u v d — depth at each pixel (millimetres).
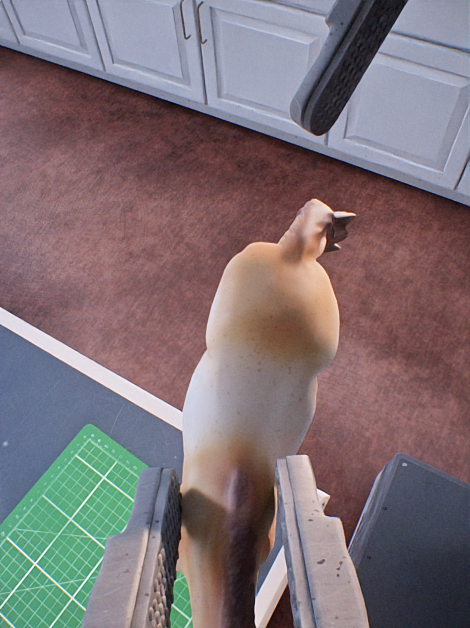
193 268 1712
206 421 182
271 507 173
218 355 181
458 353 1497
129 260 1746
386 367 1488
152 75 1995
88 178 1963
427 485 1080
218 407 180
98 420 549
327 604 112
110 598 120
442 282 1626
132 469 517
